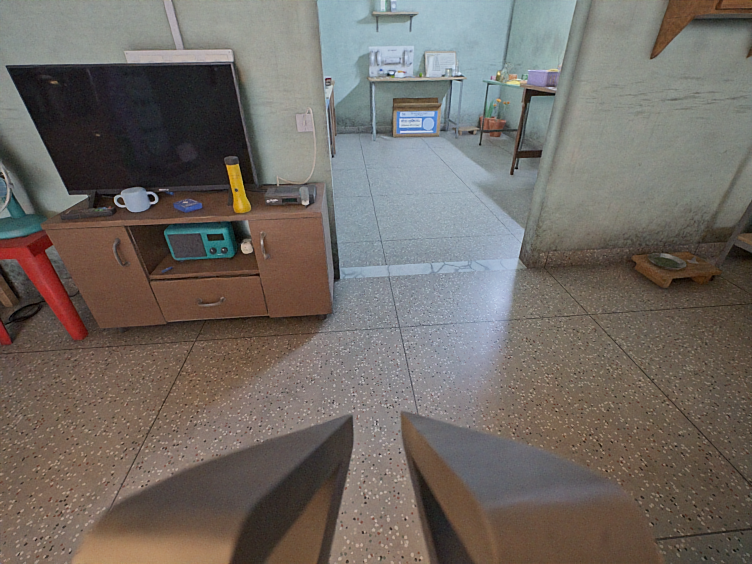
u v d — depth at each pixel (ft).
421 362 4.724
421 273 6.635
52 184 5.217
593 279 6.384
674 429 3.844
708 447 3.666
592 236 6.502
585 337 5.096
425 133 17.364
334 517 0.298
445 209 9.328
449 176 11.812
